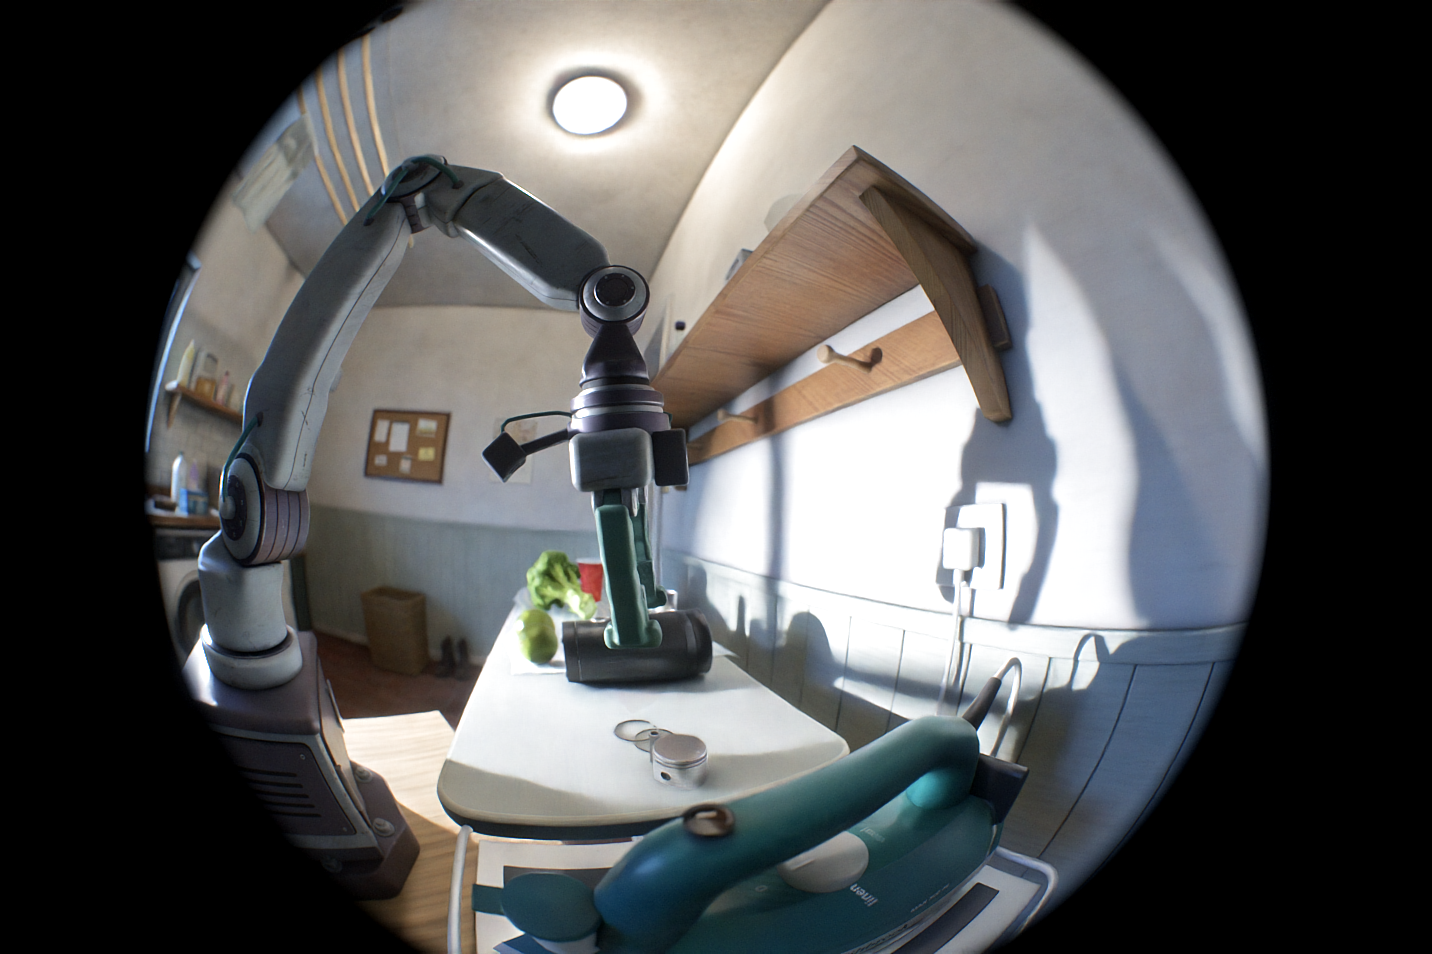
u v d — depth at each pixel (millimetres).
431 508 1950
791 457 622
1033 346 228
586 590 867
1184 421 79
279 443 110
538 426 2306
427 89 429
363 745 219
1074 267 162
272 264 661
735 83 747
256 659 66
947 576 310
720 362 649
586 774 215
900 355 377
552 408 2356
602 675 389
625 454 201
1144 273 87
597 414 213
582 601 684
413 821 144
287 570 969
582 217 1504
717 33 507
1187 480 77
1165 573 89
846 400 470
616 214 1513
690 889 50
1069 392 195
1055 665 171
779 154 667
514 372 2271
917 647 330
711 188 1154
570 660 376
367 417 1783
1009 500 259
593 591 870
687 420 1049
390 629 1438
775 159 687
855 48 320
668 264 1693
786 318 484
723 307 465
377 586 1687
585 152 1070
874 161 204
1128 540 133
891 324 411
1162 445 104
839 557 488
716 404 897
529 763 212
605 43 515
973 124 200
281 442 112
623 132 986
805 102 534
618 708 348
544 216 203
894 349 386
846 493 488
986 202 237
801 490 589
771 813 75
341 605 1512
